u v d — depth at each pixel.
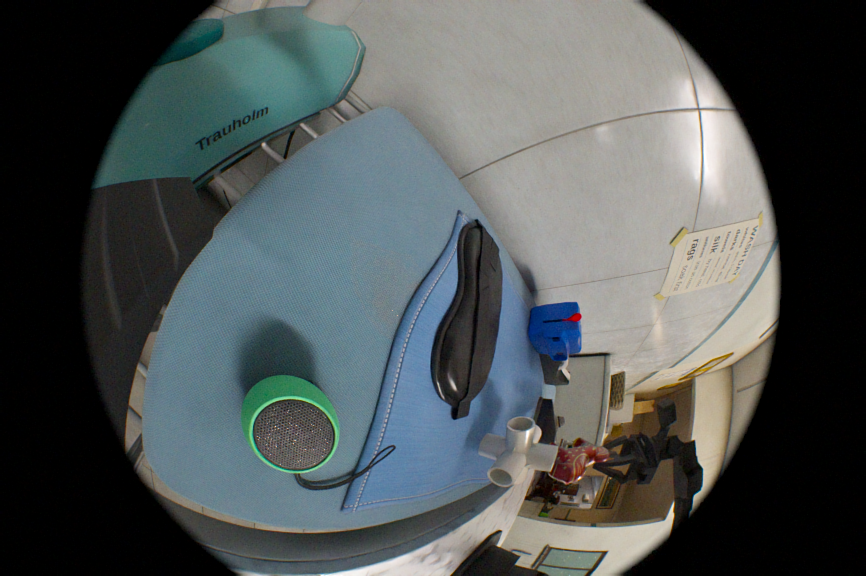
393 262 0.137
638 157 0.116
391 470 0.097
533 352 0.349
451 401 0.146
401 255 0.143
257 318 0.070
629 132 0.102
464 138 0.200
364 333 0.112
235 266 0.064
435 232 0.176
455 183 0.220
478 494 0.192
